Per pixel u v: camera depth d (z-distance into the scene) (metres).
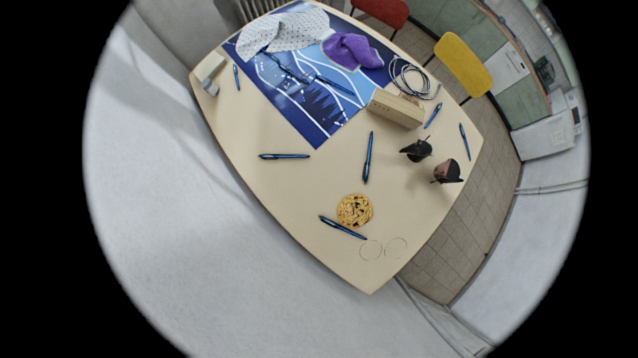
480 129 1.310
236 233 0.243
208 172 0.305
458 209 1.128
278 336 0.094
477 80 0.546
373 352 0.119
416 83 0.468
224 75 0.439
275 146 0.402
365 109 0.435
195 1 0.297
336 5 1.189
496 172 1.227
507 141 1.330
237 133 0.403
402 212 0.386
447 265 1.014
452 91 1.369
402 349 0.136
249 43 0.455
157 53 0.247
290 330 0.117
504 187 1.198
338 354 0.097
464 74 0.595
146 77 0.168
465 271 0.990
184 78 0.473
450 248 1.052
